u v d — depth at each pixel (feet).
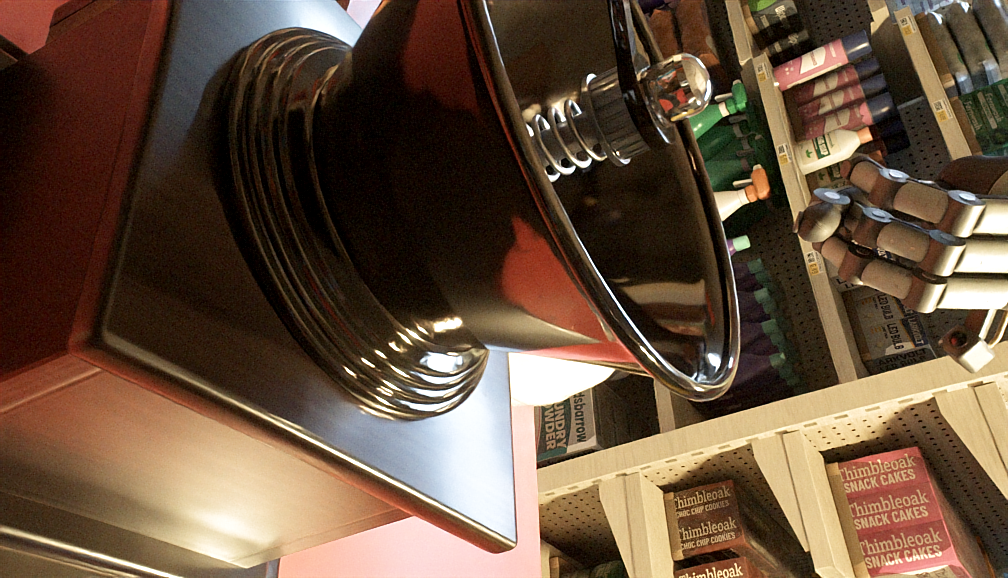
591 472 5.880
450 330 0.691
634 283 0.840
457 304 0.648
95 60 0.798
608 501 5.799
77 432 0.691
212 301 0.605
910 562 5.136
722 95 7.463
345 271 0.676
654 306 0.816
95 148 0.722
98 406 0.662
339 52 0.779
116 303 0.541
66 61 0.826
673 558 5.738
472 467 0.809
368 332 0.685
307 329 0.657
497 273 0.596
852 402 5.250
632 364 0.620
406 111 0.595
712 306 0.813
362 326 0.681
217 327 0.601
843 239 1.760
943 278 1.678
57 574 0.794
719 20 9.505
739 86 7.386
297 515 0.842
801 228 1.662
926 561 5.101
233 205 0.649
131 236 0.567
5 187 0.765
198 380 0.573
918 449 5.396
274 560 0.996
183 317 0.579
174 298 0.578
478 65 0.517
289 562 1.061
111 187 0.595
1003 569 7.178
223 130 0.665
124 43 0.786
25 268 0.684
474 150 0.552
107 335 0.529
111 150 0.707
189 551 0.888
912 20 7.013
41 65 0.848
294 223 0.657
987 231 1.618
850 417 5.301
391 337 0.700
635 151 0.701
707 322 0.795
